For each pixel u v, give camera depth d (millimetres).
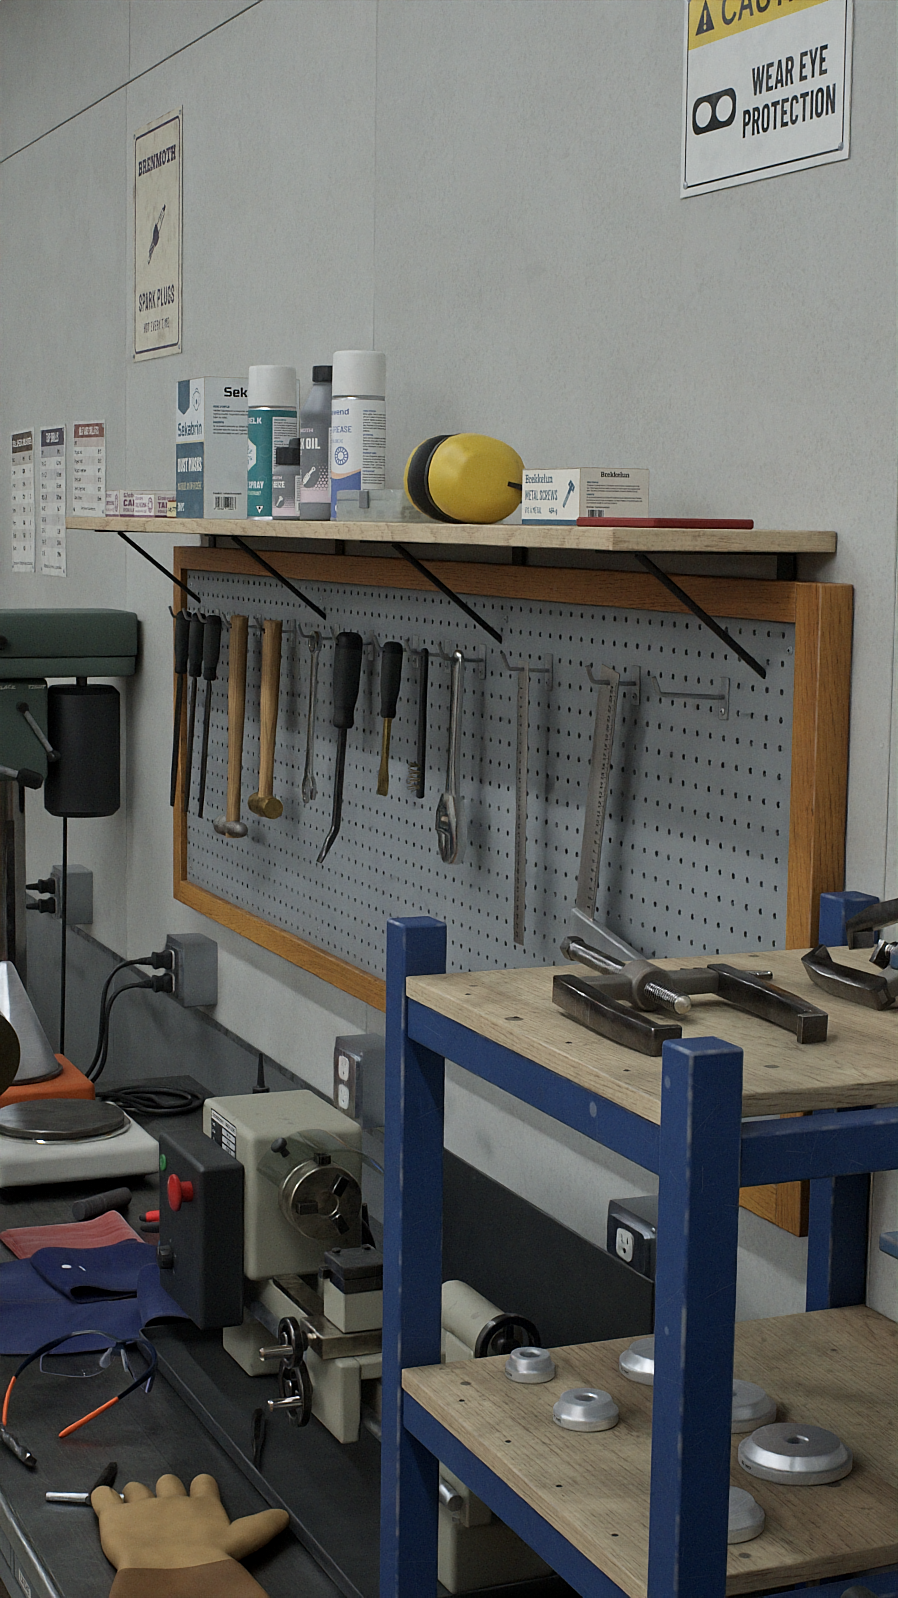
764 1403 1762
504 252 2662
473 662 2724
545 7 2542
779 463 2129
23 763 4068
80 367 4456
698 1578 1451
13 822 4098
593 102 2444
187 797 3637
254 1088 3258
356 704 3081
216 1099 2602
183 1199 2478
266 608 3408
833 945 1998
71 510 4555
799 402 2093
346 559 3063
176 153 3826
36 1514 2190
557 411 2550
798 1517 1595
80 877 4489
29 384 4850
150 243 3983
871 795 2009
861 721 2019
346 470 2764
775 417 2132
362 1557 2106
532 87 2579
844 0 1997
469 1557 2027
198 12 3698
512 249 2642
